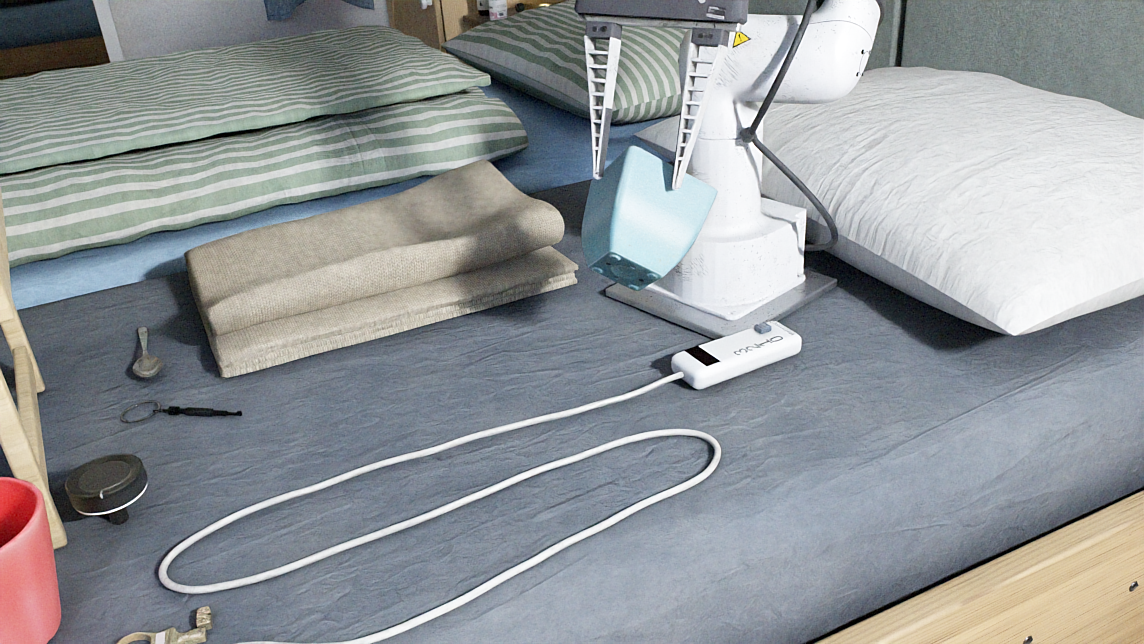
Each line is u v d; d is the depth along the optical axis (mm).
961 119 1065
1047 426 815
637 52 1586
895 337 924
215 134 1428
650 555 683
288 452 823
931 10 1516
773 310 970
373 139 1368
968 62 1479
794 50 835
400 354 958
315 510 748
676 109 1585
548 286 1060
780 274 993
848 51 841
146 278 1240
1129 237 874
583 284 1077
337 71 1511
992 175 938
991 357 882
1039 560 824
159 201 1259
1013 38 1391
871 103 1149
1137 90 1241
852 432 792
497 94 1858
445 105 1462
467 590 655
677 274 988
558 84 1617
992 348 896
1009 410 811
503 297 1043
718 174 934
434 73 1468
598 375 902
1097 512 873
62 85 1560
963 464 778
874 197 981
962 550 827
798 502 726
